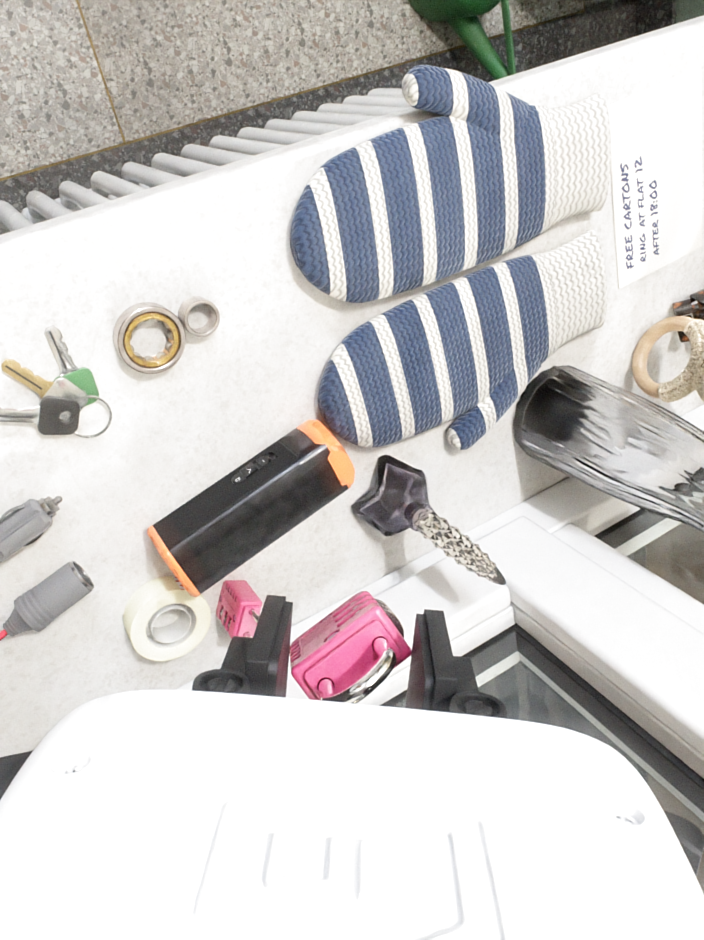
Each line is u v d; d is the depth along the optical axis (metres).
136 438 0.491
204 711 0.131
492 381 0.591
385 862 0.102
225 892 0.095
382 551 0.629
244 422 0.524
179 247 0.459
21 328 0.434
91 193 0.972
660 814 0.120
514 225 0.545
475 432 0.601
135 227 0.443
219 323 0.488
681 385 0.634
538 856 0.106
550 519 0.656
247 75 1.350
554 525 0.648
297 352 0.523
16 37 1.170
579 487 0.685
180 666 0.575
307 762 0.120
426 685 0.177
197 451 0.515
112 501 0.499
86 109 1.251
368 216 0.487
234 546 0.498
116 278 0.448
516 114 0.512
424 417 0.571
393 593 0.584
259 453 0.527
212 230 0.464
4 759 0.149
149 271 0.456
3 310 0.426
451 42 1.508
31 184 1.254
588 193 0.566
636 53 0.564
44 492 0.475
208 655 0.583
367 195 0.482
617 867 0.106
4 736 0.526
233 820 0.106
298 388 0.534
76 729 0.125
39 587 0.482
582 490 0.680
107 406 0.469
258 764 0.118
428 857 0.104
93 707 0.131
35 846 0.101
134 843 0.101
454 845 0.105
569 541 0.628
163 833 0.103
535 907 0.097
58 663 0.524
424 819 0.111
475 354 0.571
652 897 0.102
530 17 1.570
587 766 0.127
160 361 0.468
